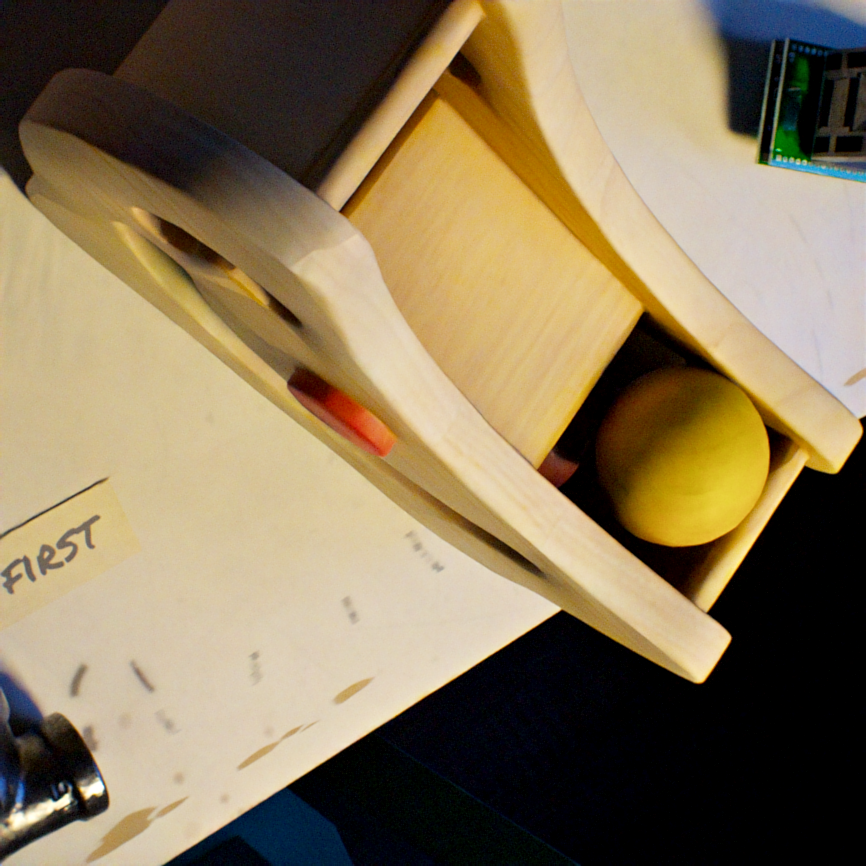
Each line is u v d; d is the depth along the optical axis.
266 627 0.554
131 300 0.523
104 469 0.525
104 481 0.525
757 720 1.573
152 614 0.538
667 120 0.595
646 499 0.479
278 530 0.552
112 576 0.531
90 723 0.533
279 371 0.483
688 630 0.491
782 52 0.597
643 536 0.491
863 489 1.593
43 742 0.503
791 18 0.611
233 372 0.539
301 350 0.434
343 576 0.564
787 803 1.600
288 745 0.563
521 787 1.475
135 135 0.371
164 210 0.390
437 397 0.435
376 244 0.441
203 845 1.113
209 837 1.114
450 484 0.468
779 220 0.619
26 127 0.406
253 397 0.543
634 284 0.477
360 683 0.570
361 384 0.423
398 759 0.951
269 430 0.547
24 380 0.512
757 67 0.608
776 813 1.596
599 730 1.502
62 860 0.535
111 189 0.407
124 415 0.526
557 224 0.468
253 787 0.559
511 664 1.456
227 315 0.457
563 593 0.509
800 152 0.597
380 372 0.412
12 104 0.501
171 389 0.531
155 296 0.501
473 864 0.838
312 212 0.363
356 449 0.524
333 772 0.964
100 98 0.381
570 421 0.500
